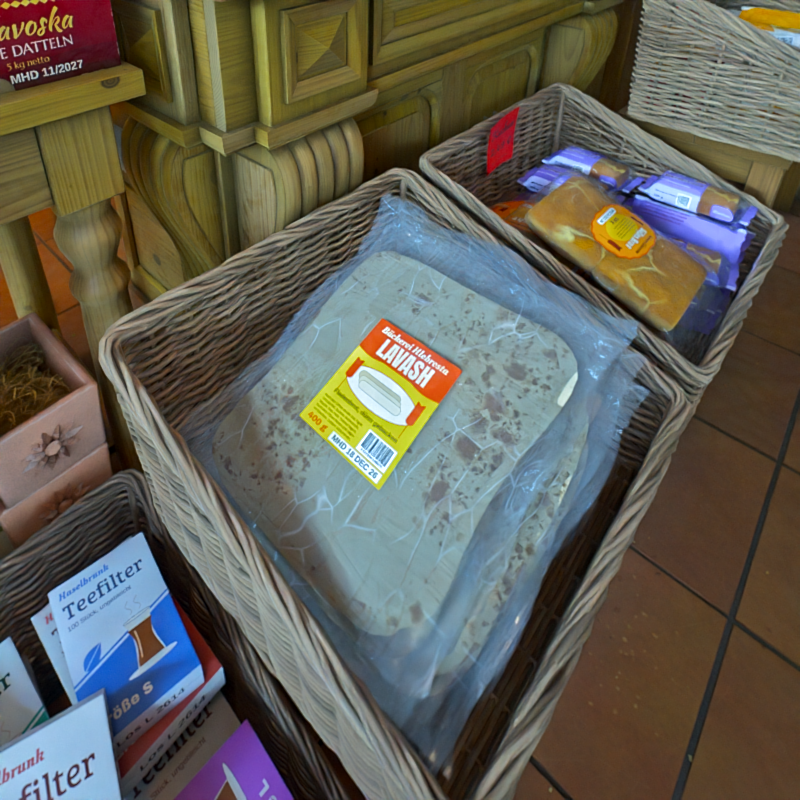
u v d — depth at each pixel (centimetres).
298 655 44.8
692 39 102.9
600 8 128.7
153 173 76.6
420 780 36.5
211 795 54.8
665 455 58.0
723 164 109.2
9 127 54.7
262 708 64.2
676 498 98.8
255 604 49.8
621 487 68.9
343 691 39.6
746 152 104.8
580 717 73.6
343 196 77.4
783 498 98.7
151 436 49.5
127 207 120.5
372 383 55.2
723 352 70.3
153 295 127.0
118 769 51.0
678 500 98.5
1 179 59.1
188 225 78.5
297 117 69.9
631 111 114.9
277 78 65.9
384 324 59.6
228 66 63.5
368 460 50.4
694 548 91.6
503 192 109.7
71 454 75.2
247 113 67.6
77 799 47.6
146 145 77.3
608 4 131.3
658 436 60.4
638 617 83.3
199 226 79.7
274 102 66.7
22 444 68.9
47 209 181.9
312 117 71.0
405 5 82.1
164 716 56.4
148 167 78.0
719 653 79.7
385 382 55.0
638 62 110.3
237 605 55.0
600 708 74.4
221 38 61.8
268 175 72.3
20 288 107.9
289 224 74.5
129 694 55.3
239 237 83.8
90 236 68.3
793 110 95.8
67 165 63.0
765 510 97.2
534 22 112.3
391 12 80.4
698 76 104.0
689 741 71.8
